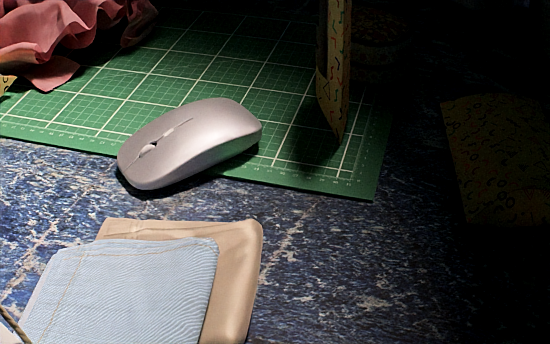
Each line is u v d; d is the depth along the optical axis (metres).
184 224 0.487
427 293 0.448
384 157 0.575
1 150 0.573
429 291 0.450
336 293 0.448
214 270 0.428
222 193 0.532
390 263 0.471
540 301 0.440
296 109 0.630
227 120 0.558
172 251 0.434
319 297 0.445
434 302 0.441
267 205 0.521
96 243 0.457
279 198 0.528
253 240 0.463
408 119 0.625
